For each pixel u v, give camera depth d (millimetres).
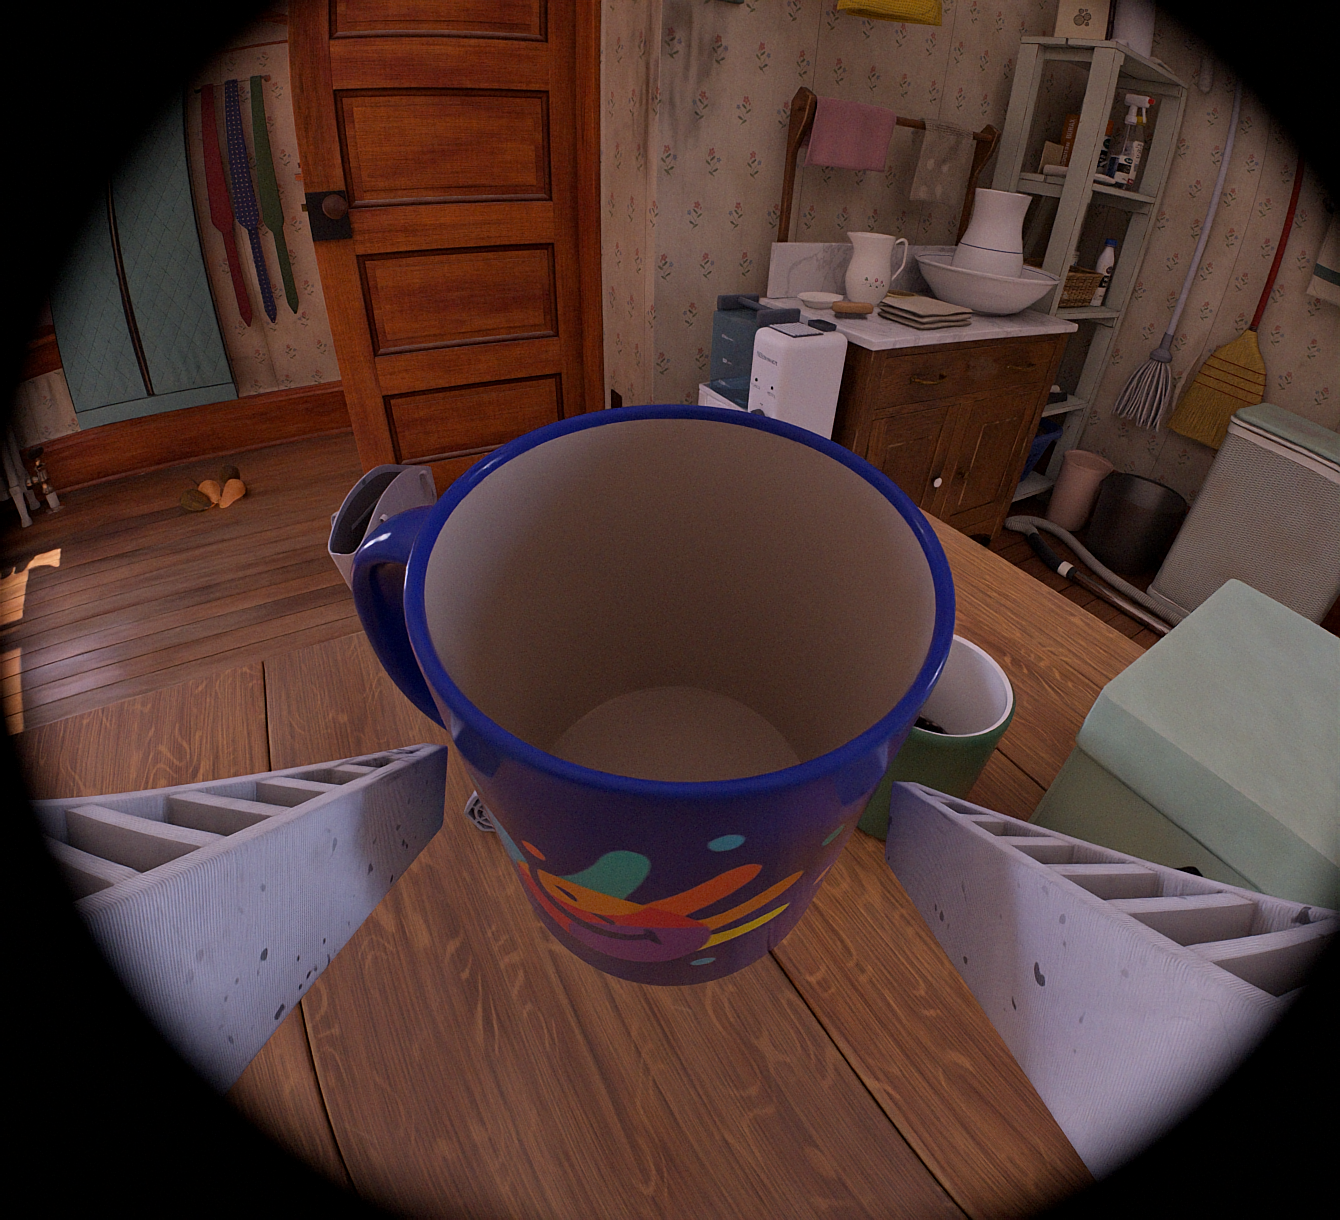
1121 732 273
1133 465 2104
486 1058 237
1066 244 1614
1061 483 2148
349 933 65
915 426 1504
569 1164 208
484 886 300
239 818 55
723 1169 211
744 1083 237
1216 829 243
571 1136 216
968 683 341
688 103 1261
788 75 1334
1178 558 1737
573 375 1913
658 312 1489
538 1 1343
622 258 1545
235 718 368
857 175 1572
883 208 1671
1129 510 1868
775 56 1295
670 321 1519
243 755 347
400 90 1308
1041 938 56
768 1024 257
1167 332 1831
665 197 1349
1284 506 1454
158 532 1821
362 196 1397
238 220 1892
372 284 1514
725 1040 251
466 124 1422
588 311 1759
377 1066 228
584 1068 238
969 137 1555
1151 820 272
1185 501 1894
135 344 1848
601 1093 230
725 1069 241
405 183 1427
